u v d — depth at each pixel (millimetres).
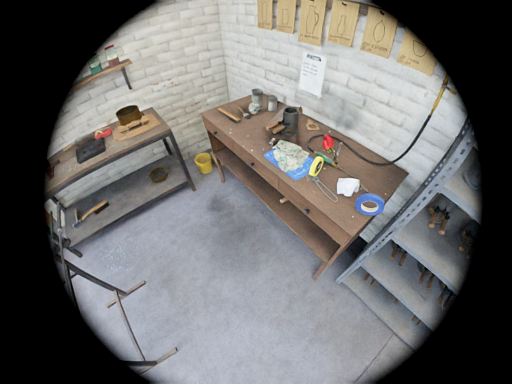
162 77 1764
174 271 1614
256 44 1580
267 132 1397
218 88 2235
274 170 1141
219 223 1922
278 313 1409
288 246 1760
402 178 1093
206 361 1199
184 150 2452
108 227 1886
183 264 1656
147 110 1807
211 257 1699
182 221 1940
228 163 1843
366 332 1295
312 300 1464
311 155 1226
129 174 2109
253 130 1416
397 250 1092
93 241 1776
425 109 889
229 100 2437
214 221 1937
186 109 2138
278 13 1189
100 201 1859
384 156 1224
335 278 1569
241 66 1897
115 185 2002
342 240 943
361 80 1088
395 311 1274
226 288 1530
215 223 1922
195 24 1633
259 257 1696
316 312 1407
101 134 1501
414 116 956
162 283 1546
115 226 1896
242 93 2142
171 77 1821
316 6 974
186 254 1715
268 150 1263
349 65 1089
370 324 1329
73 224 1627
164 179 2023
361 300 1447
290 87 1558
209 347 1258
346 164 1170
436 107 839
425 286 1034
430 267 759
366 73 1038
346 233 885
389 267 1127
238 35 1677
